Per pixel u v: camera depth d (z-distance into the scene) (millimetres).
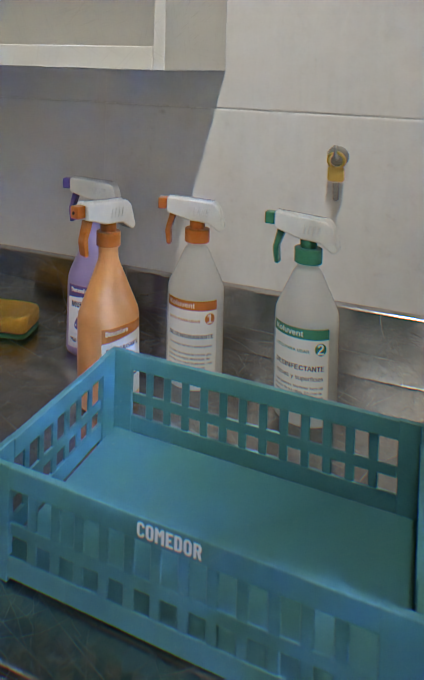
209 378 713
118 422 764
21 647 481
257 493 649
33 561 529
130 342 820
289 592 435
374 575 548
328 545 581
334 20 955
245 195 1008
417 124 907
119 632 496
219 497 642
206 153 1035
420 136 905
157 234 1069
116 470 680
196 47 876
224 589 529
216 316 869
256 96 1002
